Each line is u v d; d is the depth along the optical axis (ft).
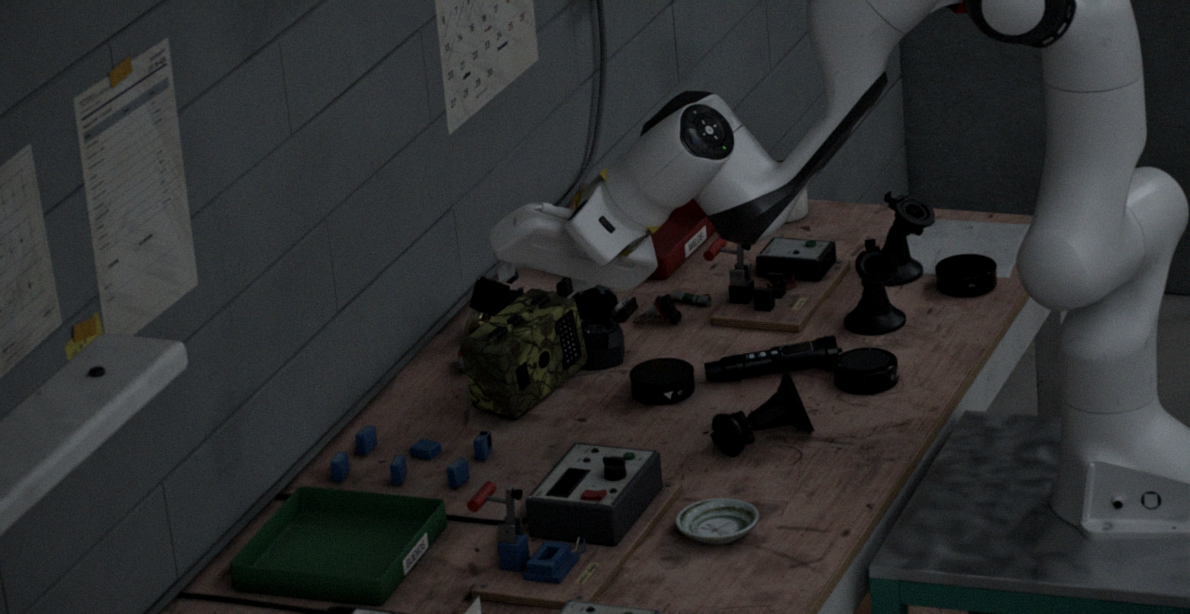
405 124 14.794
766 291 14.945
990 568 12.990
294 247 13.941
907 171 21.359
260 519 13.672
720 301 15.215
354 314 14.474
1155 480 13.074
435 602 12.941
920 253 15.507
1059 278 12.630
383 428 14.332
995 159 21.107
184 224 13.068
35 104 12.038
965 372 14.362
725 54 18.291
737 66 18.470
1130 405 13.044
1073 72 12.556
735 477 13.671
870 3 12.494
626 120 17.089
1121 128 12.626
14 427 9.089
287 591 13.054
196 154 13.132
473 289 14.961
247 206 13.536
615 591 12.907
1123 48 12.541
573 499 13.165
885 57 12.651
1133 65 12.590
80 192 12.367
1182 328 20.590
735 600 12.770
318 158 14.068
